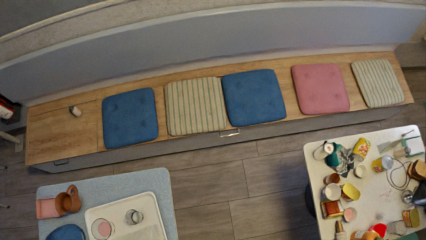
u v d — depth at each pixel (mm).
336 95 1649
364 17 1339
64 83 1512
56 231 1156
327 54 1760
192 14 1232
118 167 2057
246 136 1893
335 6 1249
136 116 1628
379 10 1279
